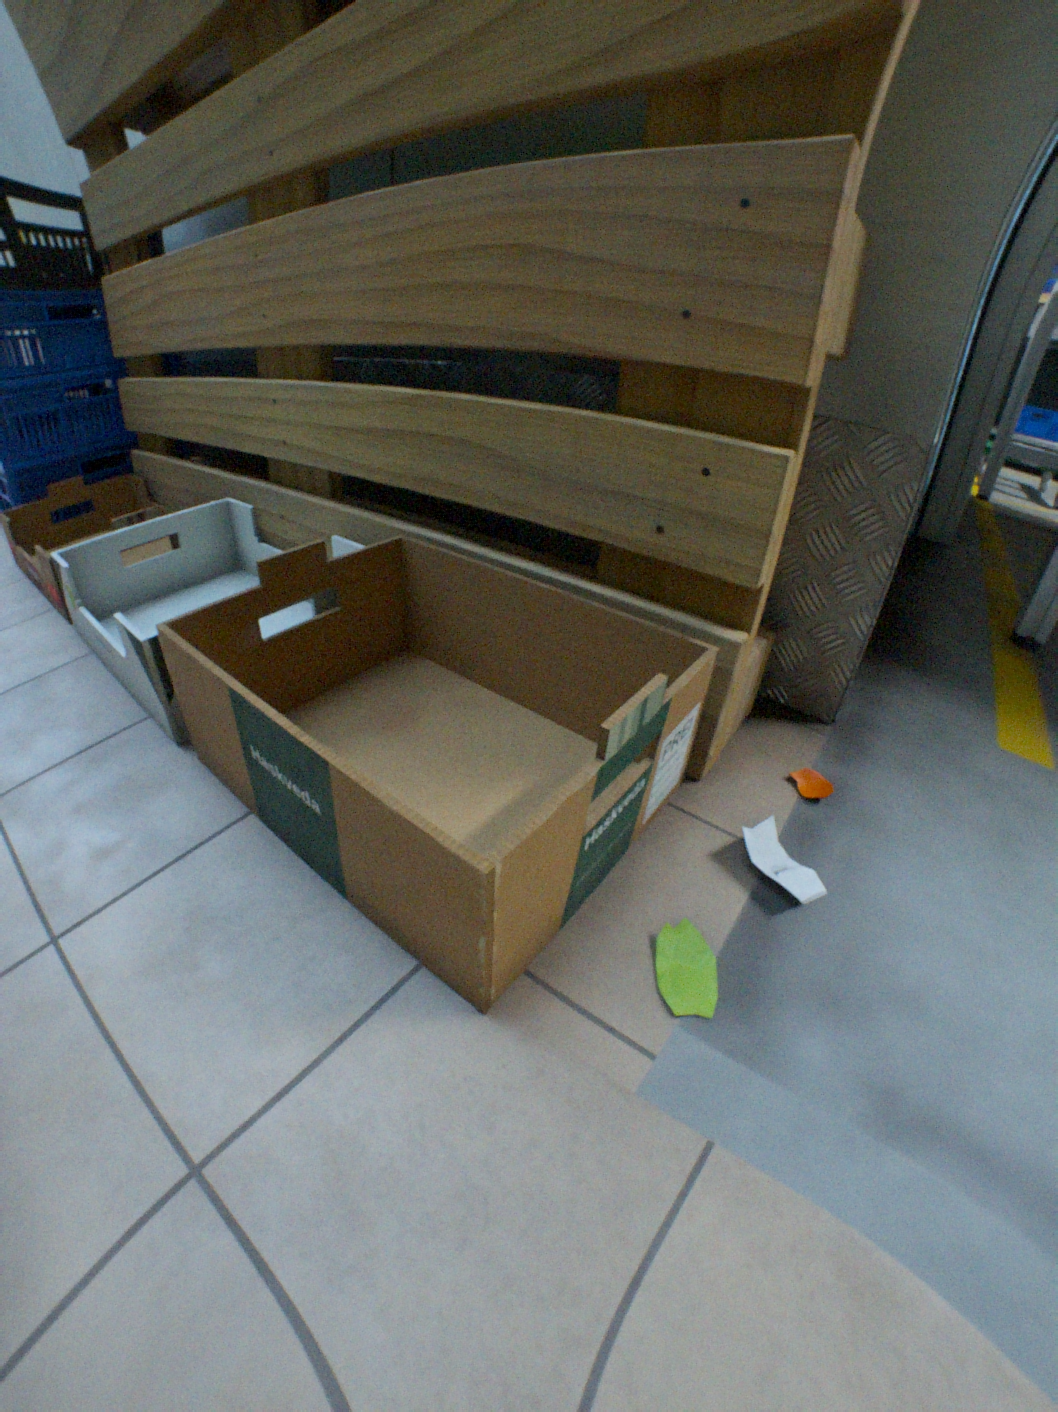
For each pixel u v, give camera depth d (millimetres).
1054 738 585
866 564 499
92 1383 183
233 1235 215
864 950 366
